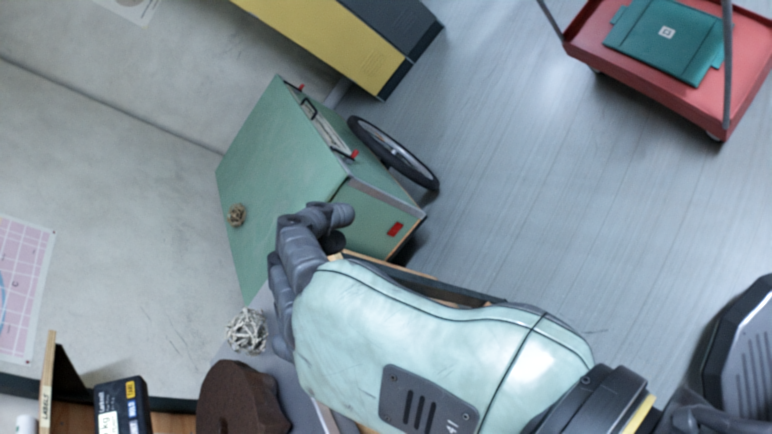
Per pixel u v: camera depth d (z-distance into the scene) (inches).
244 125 72.13
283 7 66.43
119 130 72.11
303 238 7.49
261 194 57.28
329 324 5.78
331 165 46.73
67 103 64.45
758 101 36.50
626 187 47.94
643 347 40.14
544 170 57.80
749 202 35.39
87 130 63.53
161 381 38.07
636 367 39.88
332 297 5.82
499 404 4.39
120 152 66.74
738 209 36.27
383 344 5.36
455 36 81.41
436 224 69.22
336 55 77.46
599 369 4.44
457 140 71.93
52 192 46.08
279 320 8.59
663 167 44.81
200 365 44.03
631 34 44.47
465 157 69.41
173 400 35.01
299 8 67.92
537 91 62.78
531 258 54.98
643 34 43.17
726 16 20.69
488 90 70.40
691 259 39.18
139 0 66.54
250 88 91.63
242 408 20.75
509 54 69.41
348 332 5.62
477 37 76.65
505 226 59.67
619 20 46.23
